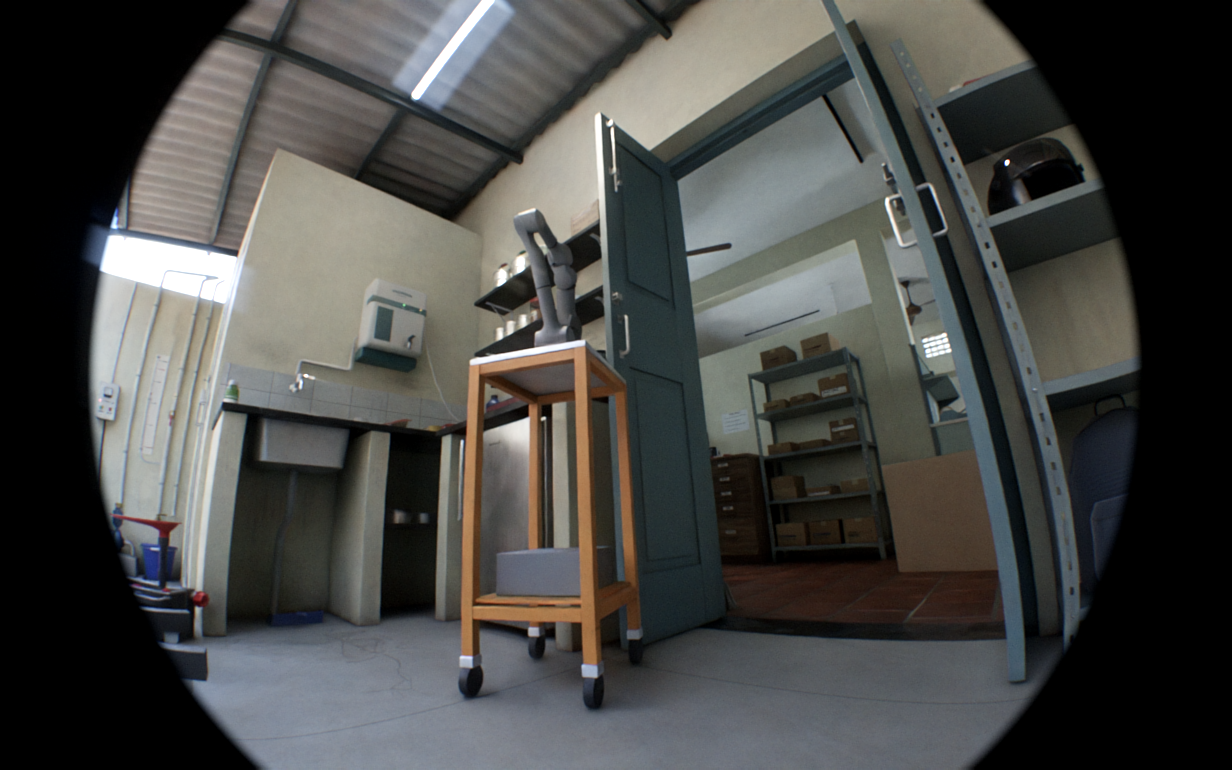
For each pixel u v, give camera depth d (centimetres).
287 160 240.7
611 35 241.7
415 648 142.6
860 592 197.8
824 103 298.8
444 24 219.2
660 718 83.5
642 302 183.7
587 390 110.8
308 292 236.2
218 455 153.9
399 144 299.3
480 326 313.6
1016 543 111.5
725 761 64.6
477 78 256.0
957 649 100.4
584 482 104.1
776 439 430.5
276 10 187.2
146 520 123.8
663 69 232.8
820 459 399.3
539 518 142.7
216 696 80.9
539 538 140.8
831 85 184.7
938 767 50.8
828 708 79.9
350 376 243.6
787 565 341.6
